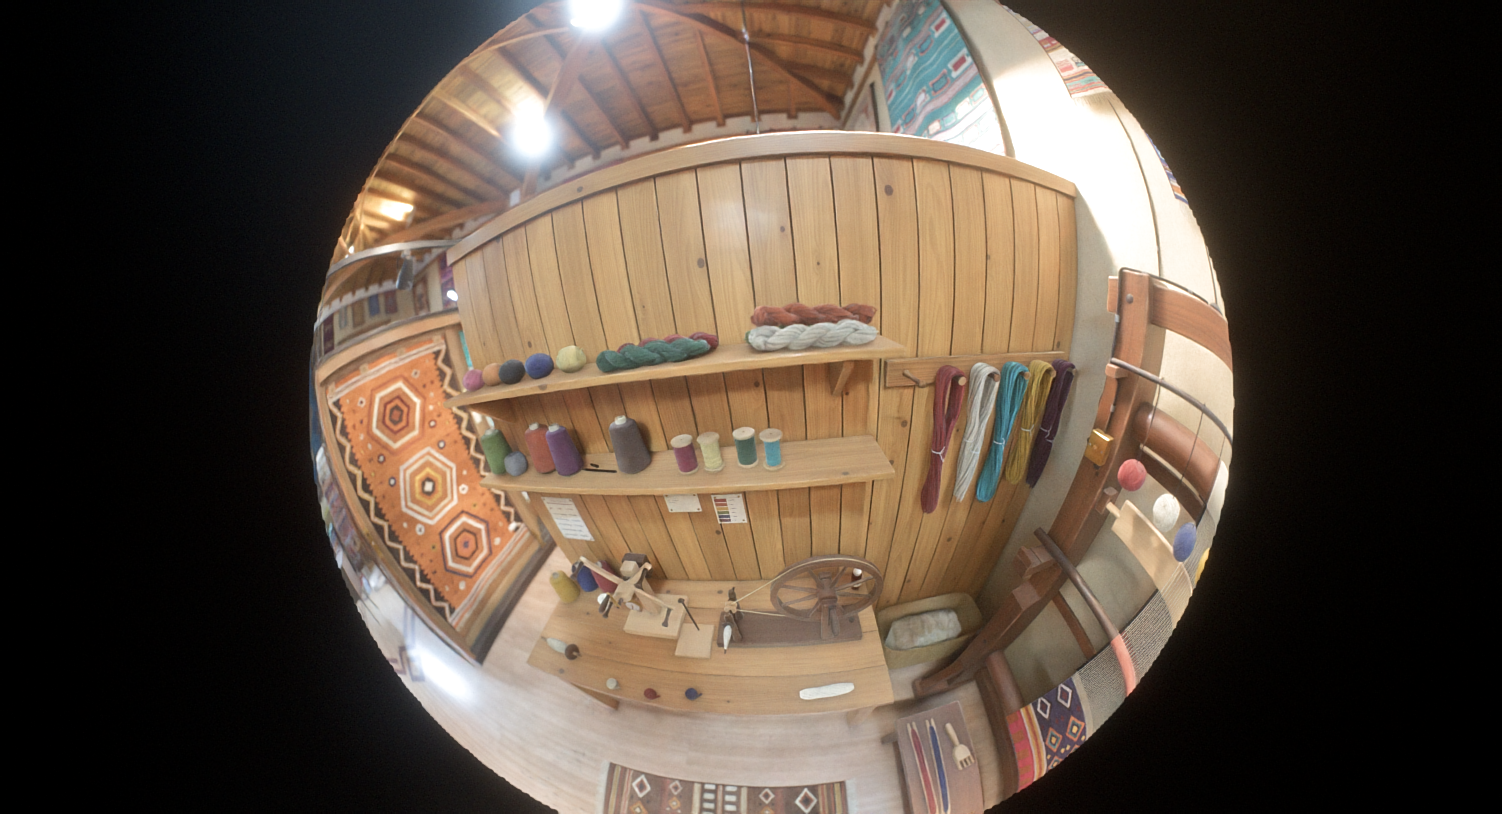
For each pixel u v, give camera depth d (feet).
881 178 1.936
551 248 2.127
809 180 1.968
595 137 8.392
